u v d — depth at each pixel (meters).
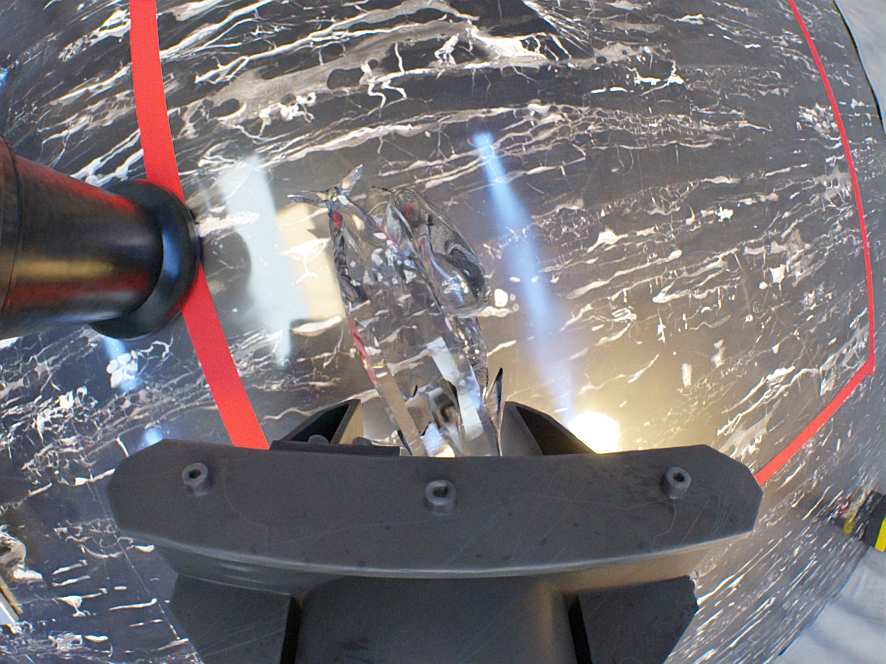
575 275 0.234
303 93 0.186
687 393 0.267
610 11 0.219
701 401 0.272
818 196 0.293
